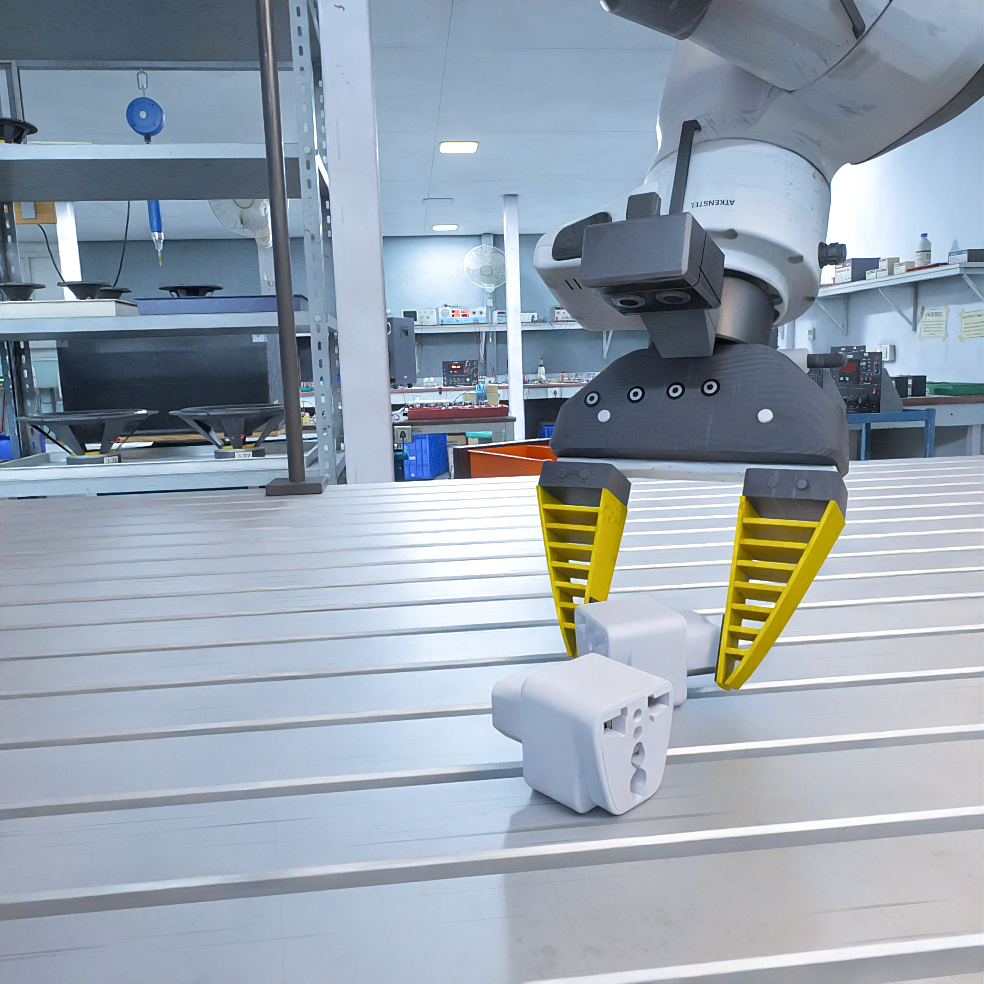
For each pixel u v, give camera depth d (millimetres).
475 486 899
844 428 322
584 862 230
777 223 340
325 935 196
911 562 521
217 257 7933
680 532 639
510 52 3380
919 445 4303
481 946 191
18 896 215
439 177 5607
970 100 326
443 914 202
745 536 325
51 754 294
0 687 360
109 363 2414
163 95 3768
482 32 3166
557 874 216
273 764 282
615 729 243
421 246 8122
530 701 251
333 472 1841
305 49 1707
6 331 1727
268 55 831
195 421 2035
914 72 306
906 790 252
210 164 1777
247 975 184
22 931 201
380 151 4876
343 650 393
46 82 3553
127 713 328
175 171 1829
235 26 1886
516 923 198
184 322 1762
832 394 2978
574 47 3349
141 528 718
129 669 377
